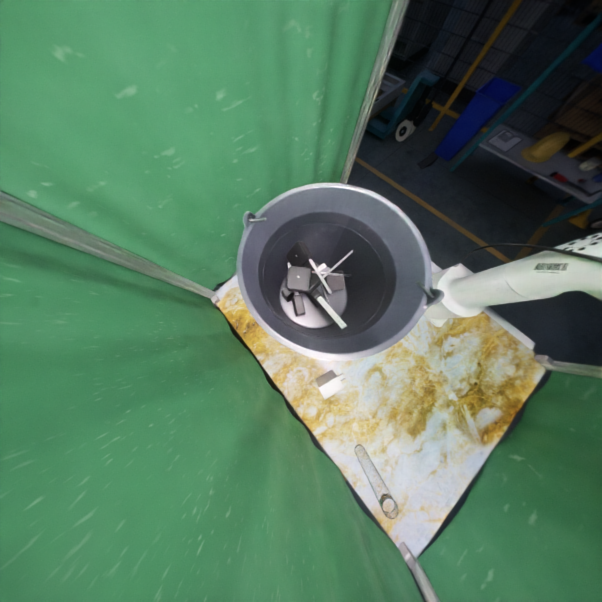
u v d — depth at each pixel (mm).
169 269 290
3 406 72
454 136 1486
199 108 164
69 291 130
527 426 317
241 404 220
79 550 62
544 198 1466
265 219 224
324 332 310
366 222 257
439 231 1414
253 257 234
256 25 147
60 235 149
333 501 235
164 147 165
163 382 143
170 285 293
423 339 383
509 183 1529
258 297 217
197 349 228
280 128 234
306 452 271
